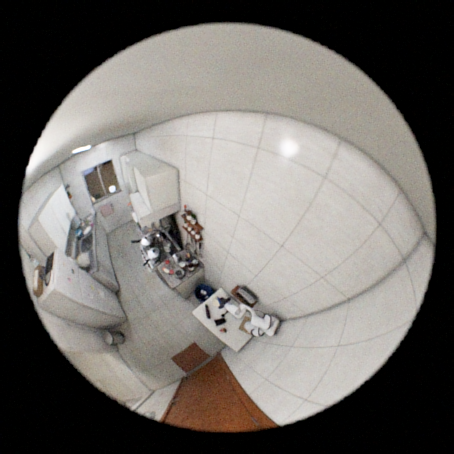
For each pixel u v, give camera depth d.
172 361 0.964
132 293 1.689
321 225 0.399
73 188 1.040
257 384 0.257
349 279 0.348
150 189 0.849
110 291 1.310
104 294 1.053
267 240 0.646
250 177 0.542
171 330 1.426
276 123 0.323
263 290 0.895
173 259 1.603
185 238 1.617
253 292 1.023
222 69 0.070
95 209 1.857
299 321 0.665
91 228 1.525
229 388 0.303
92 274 0.996
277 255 0.640
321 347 0.260
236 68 0.065
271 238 0.622
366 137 0.079
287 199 0.466
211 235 1.052
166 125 0.776
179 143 0.775
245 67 0.059
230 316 1.272
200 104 0.311
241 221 0.722
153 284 1.977
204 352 1.236
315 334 0.390
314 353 0.257
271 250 0.656
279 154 0.392
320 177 0.326
